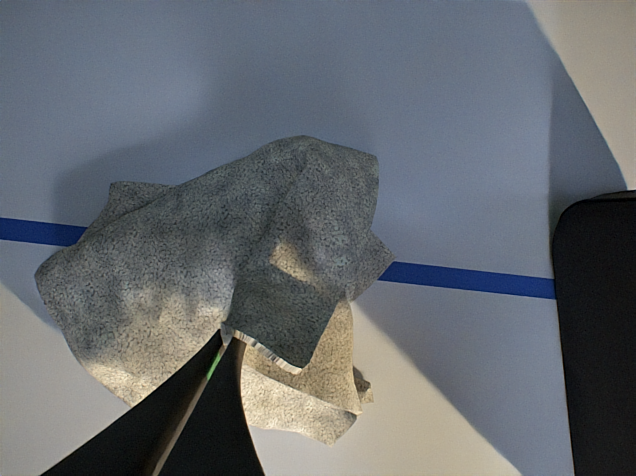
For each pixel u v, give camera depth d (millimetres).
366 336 232
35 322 221
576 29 227
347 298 206
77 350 188
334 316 183
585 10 226
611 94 230
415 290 231
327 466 235
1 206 216
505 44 225
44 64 213
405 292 231
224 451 74
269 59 219
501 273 233
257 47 218
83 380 224
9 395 223
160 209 192
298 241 174
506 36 225
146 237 186
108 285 183
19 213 217
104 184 218
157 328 182
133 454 77
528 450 242
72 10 212
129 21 213
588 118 231
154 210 193
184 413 101
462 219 230
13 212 216
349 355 187
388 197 227
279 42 218
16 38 211
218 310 178
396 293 231
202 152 220
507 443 241
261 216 186
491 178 230
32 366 222
